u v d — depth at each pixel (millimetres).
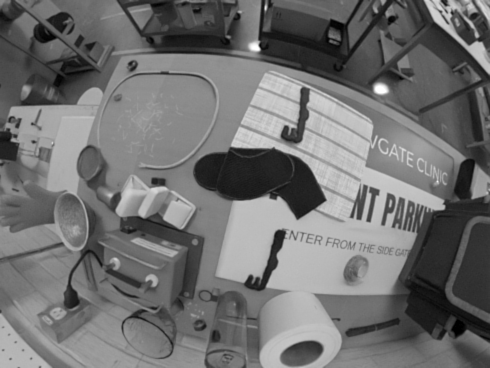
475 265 125
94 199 322
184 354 255
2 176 477
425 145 318
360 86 1241
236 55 1261
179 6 886
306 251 313
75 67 1234
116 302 312
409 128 320
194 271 303
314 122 320
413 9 502
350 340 302
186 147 323
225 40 1201
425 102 1233
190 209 303
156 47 1278
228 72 328
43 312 155
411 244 309
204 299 312
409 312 233
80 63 1187
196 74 324
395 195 314
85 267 307
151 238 285
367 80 1211
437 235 227
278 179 306
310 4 823
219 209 318
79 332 192
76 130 473
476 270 120
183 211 294
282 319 234
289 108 321
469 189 255
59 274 305
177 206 285
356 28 1272
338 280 308
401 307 303
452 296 138
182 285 296
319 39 1026
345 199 314
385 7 496
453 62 556
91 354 163
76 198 280
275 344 203
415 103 1233
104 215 320
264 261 313
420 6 459
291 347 248
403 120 321
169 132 325
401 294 304
